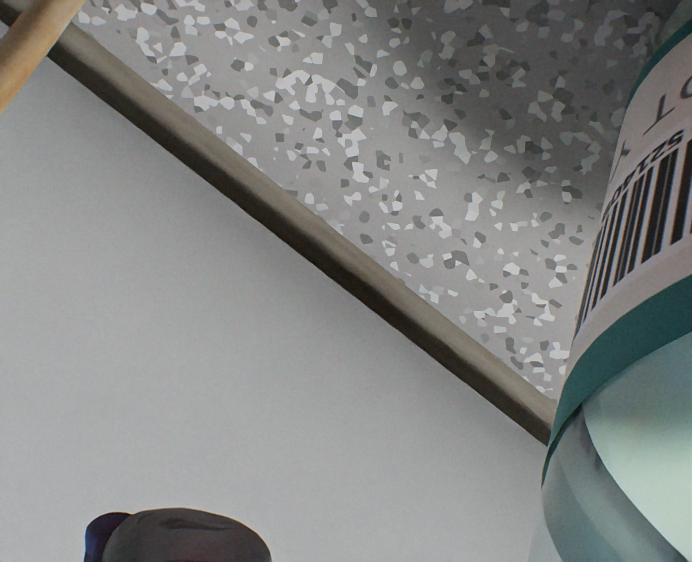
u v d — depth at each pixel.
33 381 0.289
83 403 0.293
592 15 0.302
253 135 0.336
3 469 0.275
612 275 0.227
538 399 0.380
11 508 0.271
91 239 0.316
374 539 0.318
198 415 0.308
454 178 0.330
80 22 0.330
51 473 0.280
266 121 0.333
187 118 0.359
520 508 0.349
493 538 0.339
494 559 0.336
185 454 0.301
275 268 0.344
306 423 0.324
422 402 0.349
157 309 0.316
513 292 0.343
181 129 0.356
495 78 0.315
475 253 0.340
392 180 0.334
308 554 0.305
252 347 0.327
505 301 0.345
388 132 0.328
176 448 0.300
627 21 0.301
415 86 0.320
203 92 0.333
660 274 0.214
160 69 0.332
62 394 0.291
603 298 0.225
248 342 0.327
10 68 0.248
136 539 0.117
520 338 0.350
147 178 0.335
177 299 0.321
